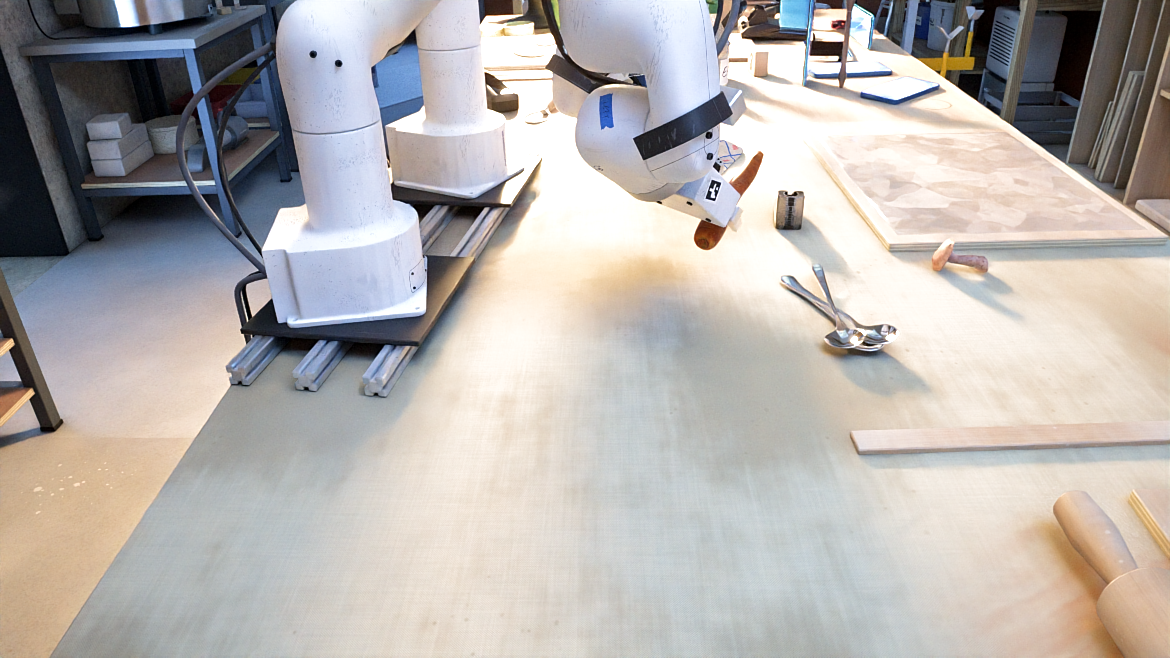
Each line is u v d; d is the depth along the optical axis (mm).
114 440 1989
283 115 3508
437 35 1010
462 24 1009
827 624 510
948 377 738
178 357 2315
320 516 605
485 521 597
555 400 724
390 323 793
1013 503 596
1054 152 3615
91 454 1943
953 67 2959
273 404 729
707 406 711
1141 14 2772
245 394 744
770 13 2177
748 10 2345
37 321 2519
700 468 641
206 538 587
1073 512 539
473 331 830
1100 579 532
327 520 601
